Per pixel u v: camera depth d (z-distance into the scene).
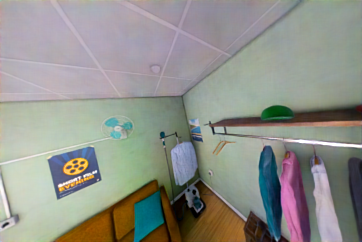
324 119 0.417
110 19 0.435
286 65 0.654
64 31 0.442
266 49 0.730
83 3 0.365
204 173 1.994
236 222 1.260
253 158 0.992
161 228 1.082
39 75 0.670
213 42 0.724
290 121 0.501
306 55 0.573
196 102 1.728
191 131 2.133
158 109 1.818
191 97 1.847
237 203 1.325
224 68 1.083
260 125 0.603
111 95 1.299
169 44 0.651
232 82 1.031
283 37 0.641
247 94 0.918
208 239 1.153
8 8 0.336
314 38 0.538
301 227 0.457
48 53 0.528
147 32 0.533
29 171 0.925
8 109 0.898
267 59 0.736
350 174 0.466
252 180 1.053
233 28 0.635
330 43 0.499
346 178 0.537
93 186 1.173
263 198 0.538
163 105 1.893
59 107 1.087
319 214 0.354
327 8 0.488
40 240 0.916
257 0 0.493
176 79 1.246
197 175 2.205
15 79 0.659
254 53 0.803
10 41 0.434
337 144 0.396
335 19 0.476
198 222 1.358
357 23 0.434
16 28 0.394
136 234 1.010
